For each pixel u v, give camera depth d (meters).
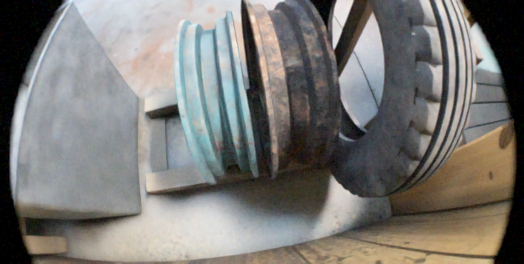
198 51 0.371
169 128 0.781
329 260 0.386
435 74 0.172
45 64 0.255
